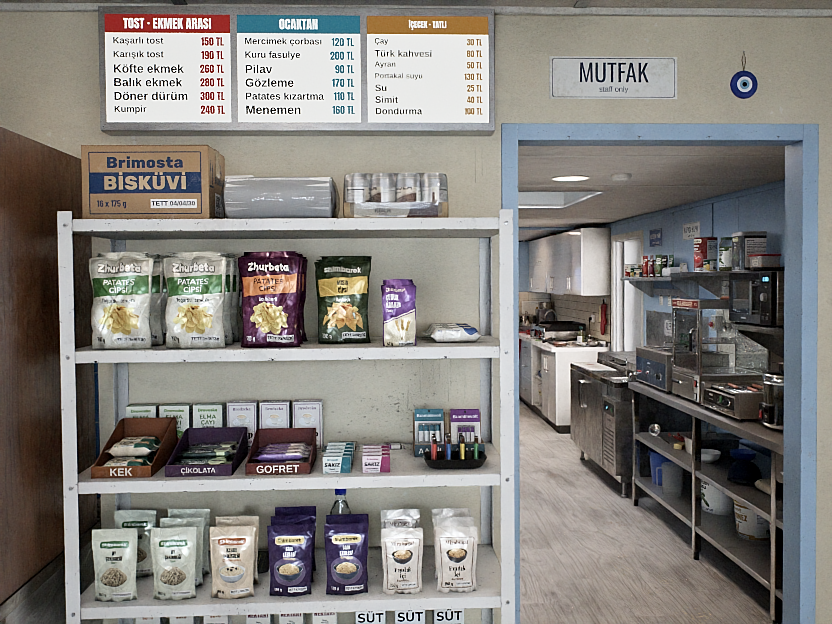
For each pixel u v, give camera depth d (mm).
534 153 3677
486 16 2347
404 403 2459
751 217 5143
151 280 2054
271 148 2417
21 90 2376
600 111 2462
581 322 9503
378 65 2335
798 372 2529
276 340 2052
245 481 2025
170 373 2422
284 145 2418
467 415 2339
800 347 2516
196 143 2406
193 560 2069
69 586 2008
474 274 2458
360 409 2453
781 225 4759
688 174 4473
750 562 3970
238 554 2064
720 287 5594
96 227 1988
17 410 1882
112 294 2025
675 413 5842
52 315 2089
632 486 5685
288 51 2321
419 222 2027
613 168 4203
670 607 3920
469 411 2342
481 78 2350
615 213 7135
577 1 2374
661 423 5839
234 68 2316
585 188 5128
